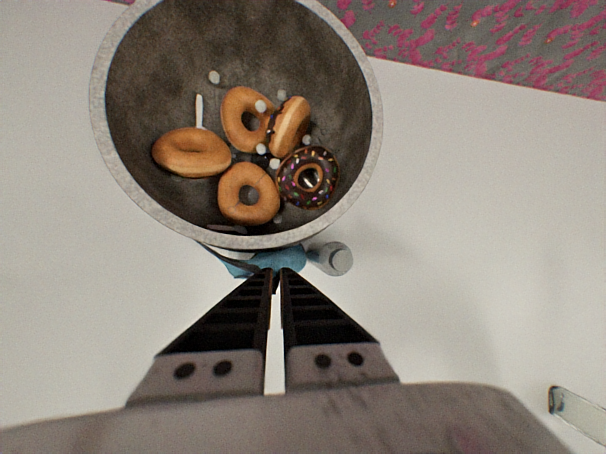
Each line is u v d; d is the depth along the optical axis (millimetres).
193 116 372
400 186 459
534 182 512
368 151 257
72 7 383
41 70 370
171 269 382
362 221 441
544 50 430
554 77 492
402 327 440
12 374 339
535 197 509
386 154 458
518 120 515
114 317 364
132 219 377
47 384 345
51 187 362
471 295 469
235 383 52
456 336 457
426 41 425
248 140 352
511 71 482
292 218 394
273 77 380
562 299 503
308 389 53
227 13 277
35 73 369
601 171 544
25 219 354
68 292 356
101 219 370
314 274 420
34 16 374
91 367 355
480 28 395
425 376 442
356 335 74
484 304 472
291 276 132
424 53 450
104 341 360
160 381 51
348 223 436
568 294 507
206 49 315
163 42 268
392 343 435
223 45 320
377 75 466
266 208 342
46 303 351
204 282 389
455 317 460
